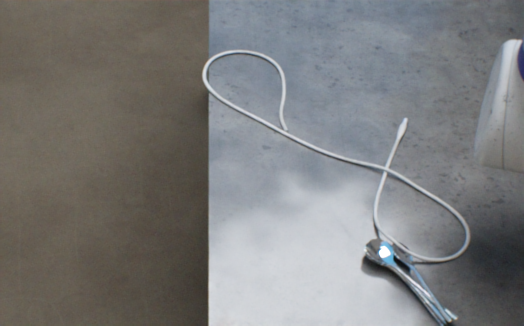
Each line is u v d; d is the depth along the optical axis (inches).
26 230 86.49
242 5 60.19
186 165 92.68
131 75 101.02
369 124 53.46
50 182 90.50
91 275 83.45
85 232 86.64
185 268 84.40
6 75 100.28
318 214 48.91
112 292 82.34
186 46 104.53
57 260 84.38
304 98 54.66
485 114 42.98
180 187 90.76
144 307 81.44
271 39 58.06
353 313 44.90
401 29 59.25
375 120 53.70
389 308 45.17
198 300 82.17
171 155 93.49
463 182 50.80
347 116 53.82
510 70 40.51
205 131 95.88
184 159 93.20
